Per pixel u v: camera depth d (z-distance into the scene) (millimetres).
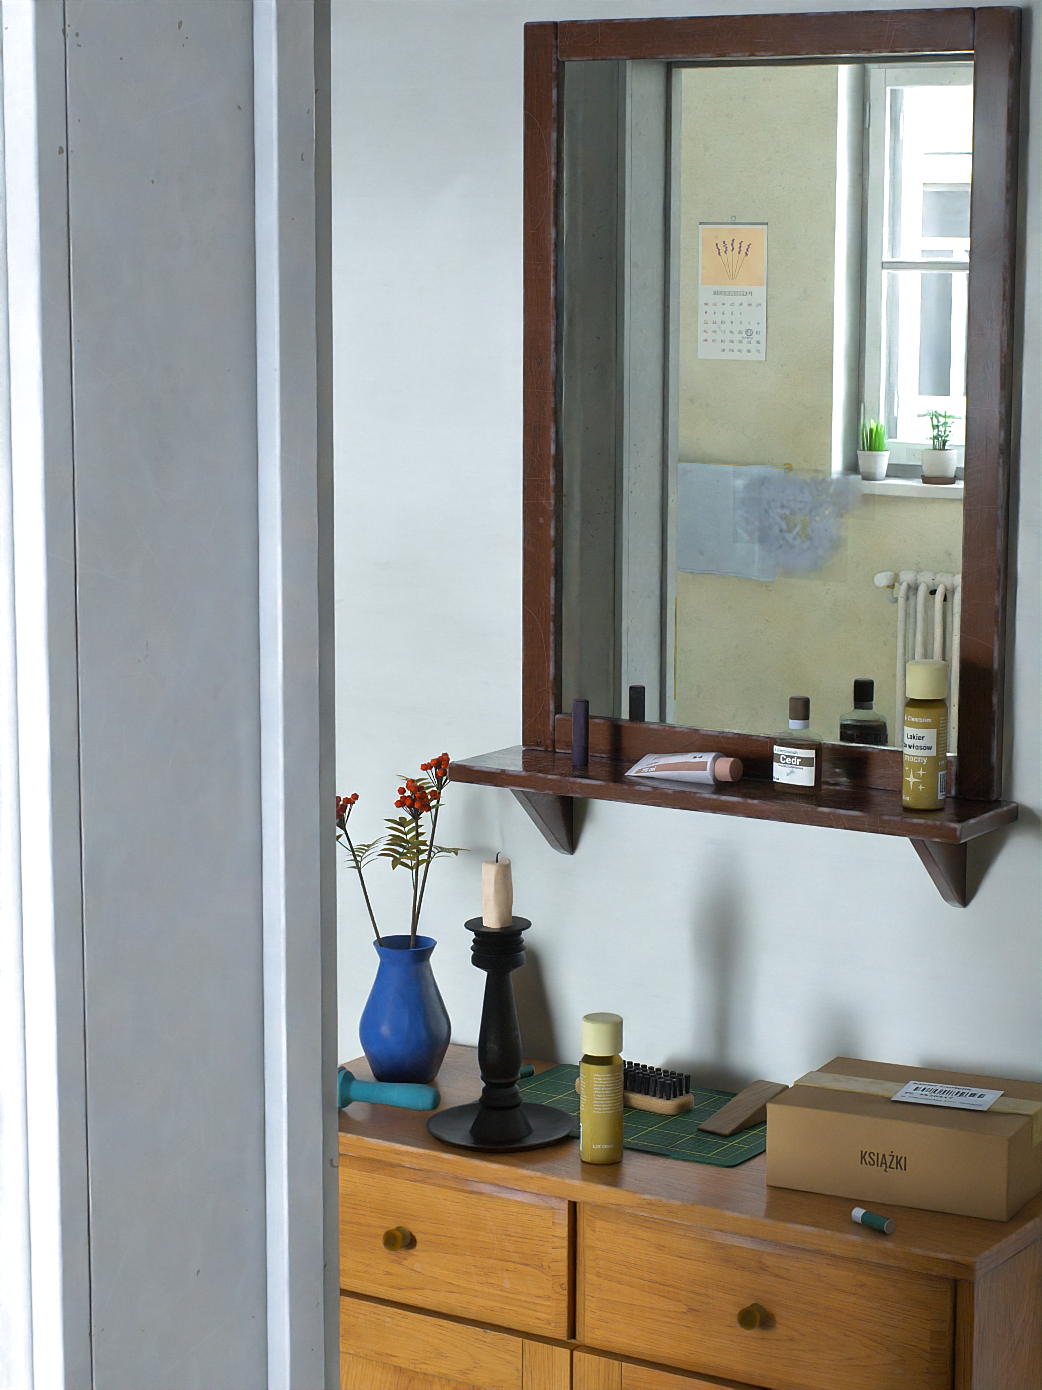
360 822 3811
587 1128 3273
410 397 3688
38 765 1293
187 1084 1386
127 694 1328
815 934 3485
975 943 3378
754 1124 3411
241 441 1379
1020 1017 3360
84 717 1306
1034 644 3295
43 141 1254
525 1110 3444
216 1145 1408
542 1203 3267
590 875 3638
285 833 1409
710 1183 3219
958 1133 3102
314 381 1398
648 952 3609
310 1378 1463
